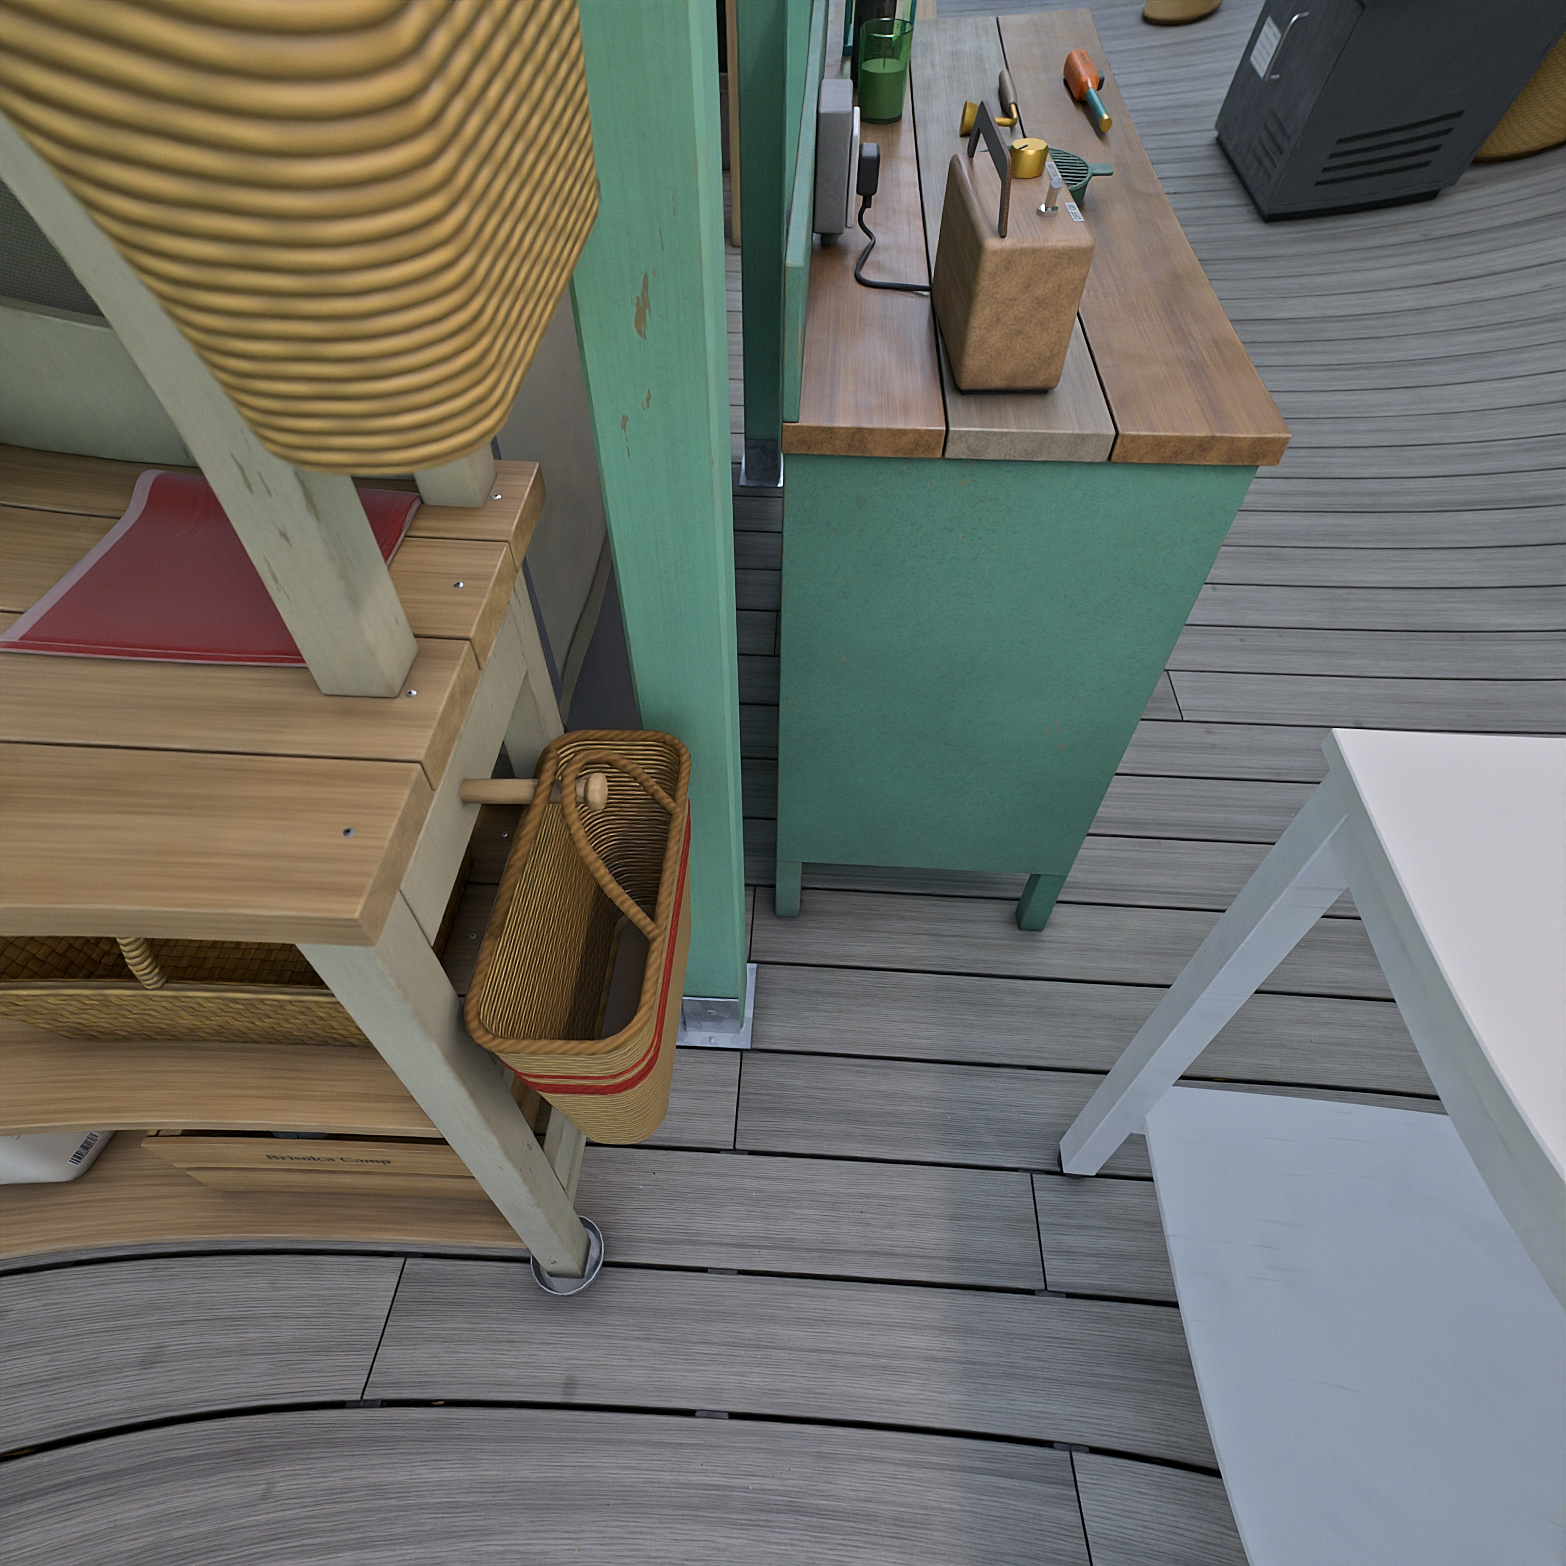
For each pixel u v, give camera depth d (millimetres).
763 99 1738
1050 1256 1184
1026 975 1438
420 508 667
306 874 463
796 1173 1243
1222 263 3157
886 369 894
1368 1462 885
